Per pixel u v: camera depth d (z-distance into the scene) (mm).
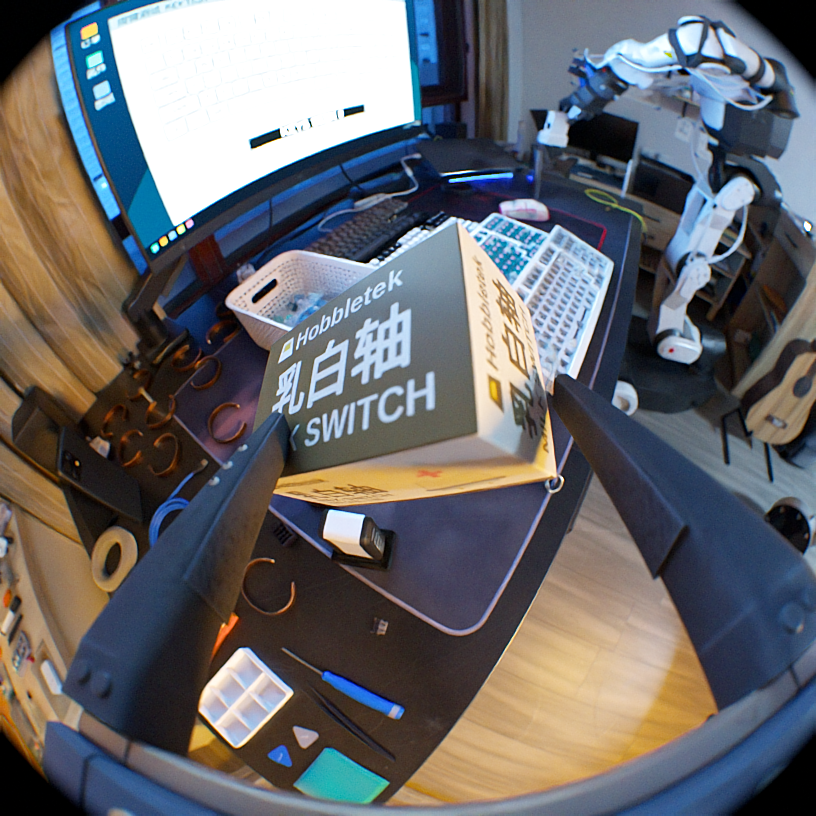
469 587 306
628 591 863
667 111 1135
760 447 1060
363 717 235
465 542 333
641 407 1198
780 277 996
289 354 122
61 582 377
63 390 430
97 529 340
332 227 761
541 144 1068
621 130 1369
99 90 142
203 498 64
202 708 220
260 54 278
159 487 388
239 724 220
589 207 792
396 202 719
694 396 1084
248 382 480
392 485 95
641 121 1312
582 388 84
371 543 268
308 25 289
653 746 503
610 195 879
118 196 258
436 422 66
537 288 491
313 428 94
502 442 66
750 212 1195
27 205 240
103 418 470
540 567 312
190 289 780
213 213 396
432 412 68
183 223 363
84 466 277
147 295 476
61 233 326
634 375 1147
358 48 390
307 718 233
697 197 686
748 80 179
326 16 294
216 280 832
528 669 774
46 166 221
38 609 251
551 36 1137
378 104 521
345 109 469
